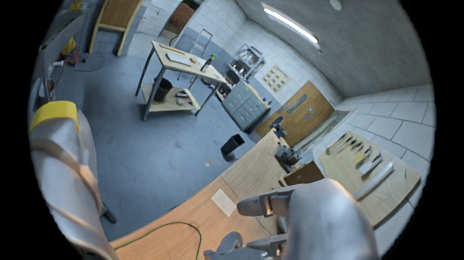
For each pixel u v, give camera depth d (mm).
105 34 1026
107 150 752
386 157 288
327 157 995
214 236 281
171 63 1013
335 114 2073
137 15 1252
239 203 113
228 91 3558
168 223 232
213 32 2805
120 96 1213
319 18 914
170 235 208
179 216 273
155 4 2403
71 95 544
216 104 3073
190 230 257
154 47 1013
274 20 1967
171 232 218
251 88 2836
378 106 661
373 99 826
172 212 269
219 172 1637
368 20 311
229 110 3073
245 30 3073
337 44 1027
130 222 511
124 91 1309
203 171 1470
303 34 1601
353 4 327
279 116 2895
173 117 1751
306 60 2392
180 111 1957
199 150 1680
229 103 3055
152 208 749
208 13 2198
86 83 796
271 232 410
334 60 1397
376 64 566
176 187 1076
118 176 706
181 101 1738
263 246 77
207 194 399
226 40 3340
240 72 3014
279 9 1431
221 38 3158
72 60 581
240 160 685
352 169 544
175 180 1126
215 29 2750
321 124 2263
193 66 1351
